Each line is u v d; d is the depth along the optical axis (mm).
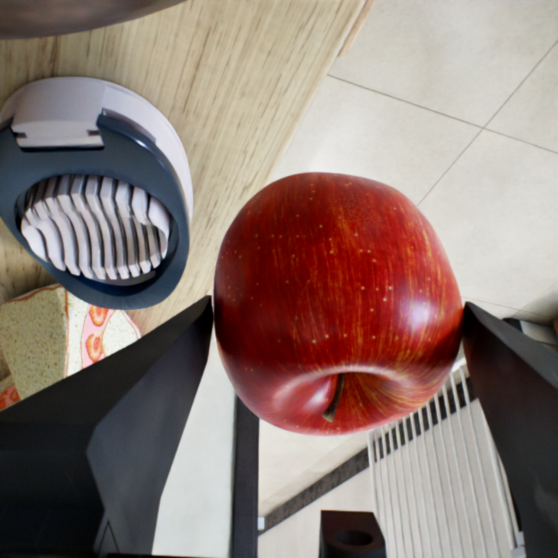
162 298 319
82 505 113
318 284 148
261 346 152
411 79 1249
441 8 1122
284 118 264
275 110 260
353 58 1208
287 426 176
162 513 1282
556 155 1428
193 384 163
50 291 345
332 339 146
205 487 1346
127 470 124
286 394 162
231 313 162
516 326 2016
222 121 265
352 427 181
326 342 146
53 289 345
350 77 1244
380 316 146
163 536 1257
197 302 171
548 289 1895
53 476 107
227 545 1295
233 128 268
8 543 108
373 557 88
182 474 1343
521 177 1487
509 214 1600
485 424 1965
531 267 1797
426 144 1396
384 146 1400
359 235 154
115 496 119
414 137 1378
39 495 111
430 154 1422
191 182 294
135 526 132
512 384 142
